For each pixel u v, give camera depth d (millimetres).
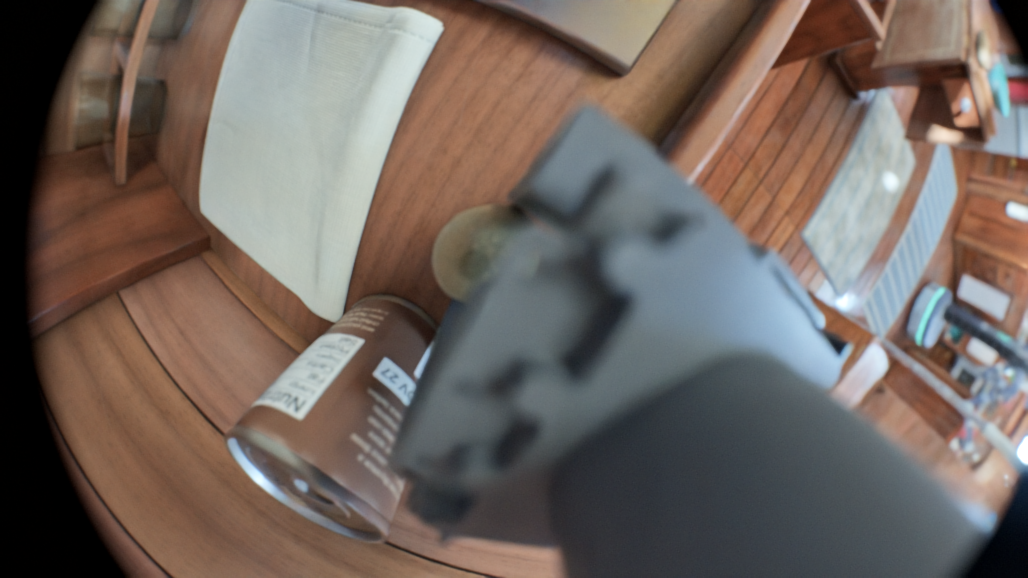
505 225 101
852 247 1011
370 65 105
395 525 117
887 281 1072
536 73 118
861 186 898
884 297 1112
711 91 97
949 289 1086
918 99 416
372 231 145
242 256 153
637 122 124
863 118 780
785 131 863
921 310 1037
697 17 102
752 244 59
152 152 113
